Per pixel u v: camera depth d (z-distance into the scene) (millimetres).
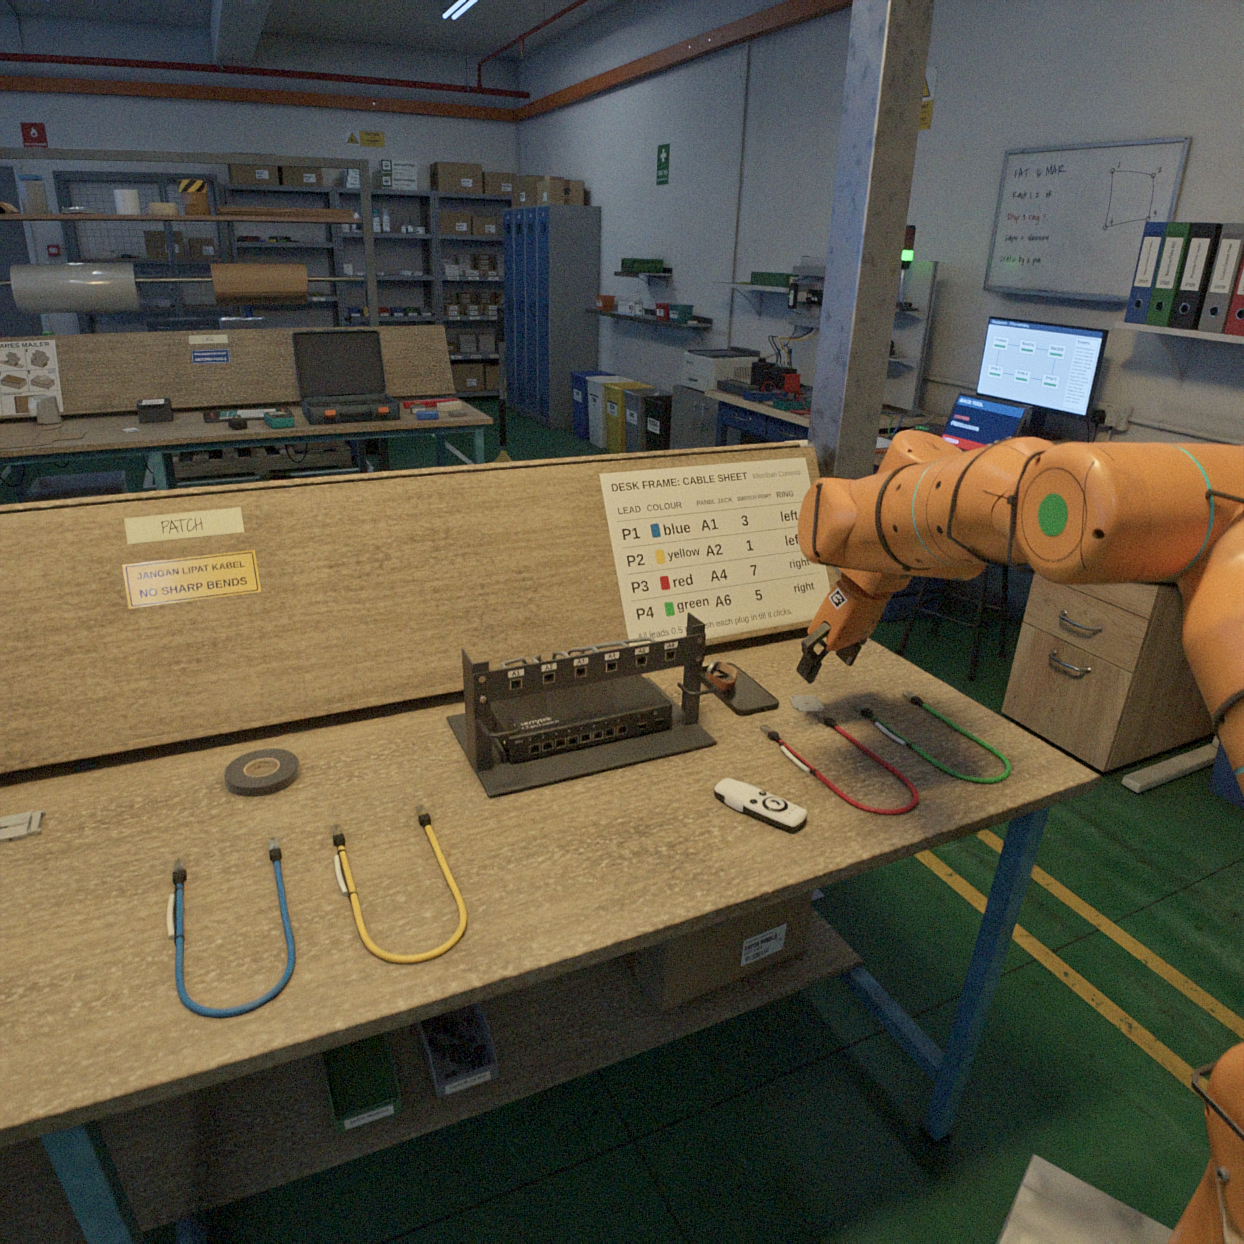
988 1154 1451
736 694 1308
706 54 5138
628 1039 1463
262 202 7468
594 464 1405
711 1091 1563
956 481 703
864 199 1423
